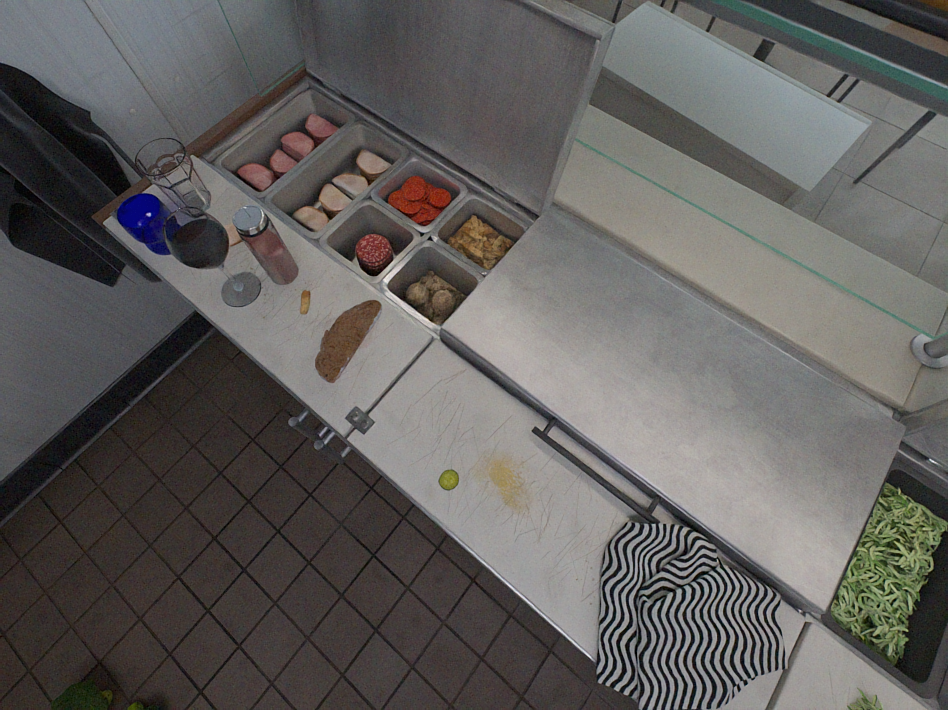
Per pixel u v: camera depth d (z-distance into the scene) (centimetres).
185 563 154.3
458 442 77.1
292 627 146.7
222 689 140.6
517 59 80.2
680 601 64.4
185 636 146.4
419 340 84.4
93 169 118.7
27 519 160.2
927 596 73.7
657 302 82.8
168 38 114.8
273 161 111.3
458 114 96.4
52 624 147.8
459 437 77.5
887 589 74.1
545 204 93.7
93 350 150.4
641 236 92.8
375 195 101.1
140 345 164.6
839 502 69.3
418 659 143.3
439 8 83.4
